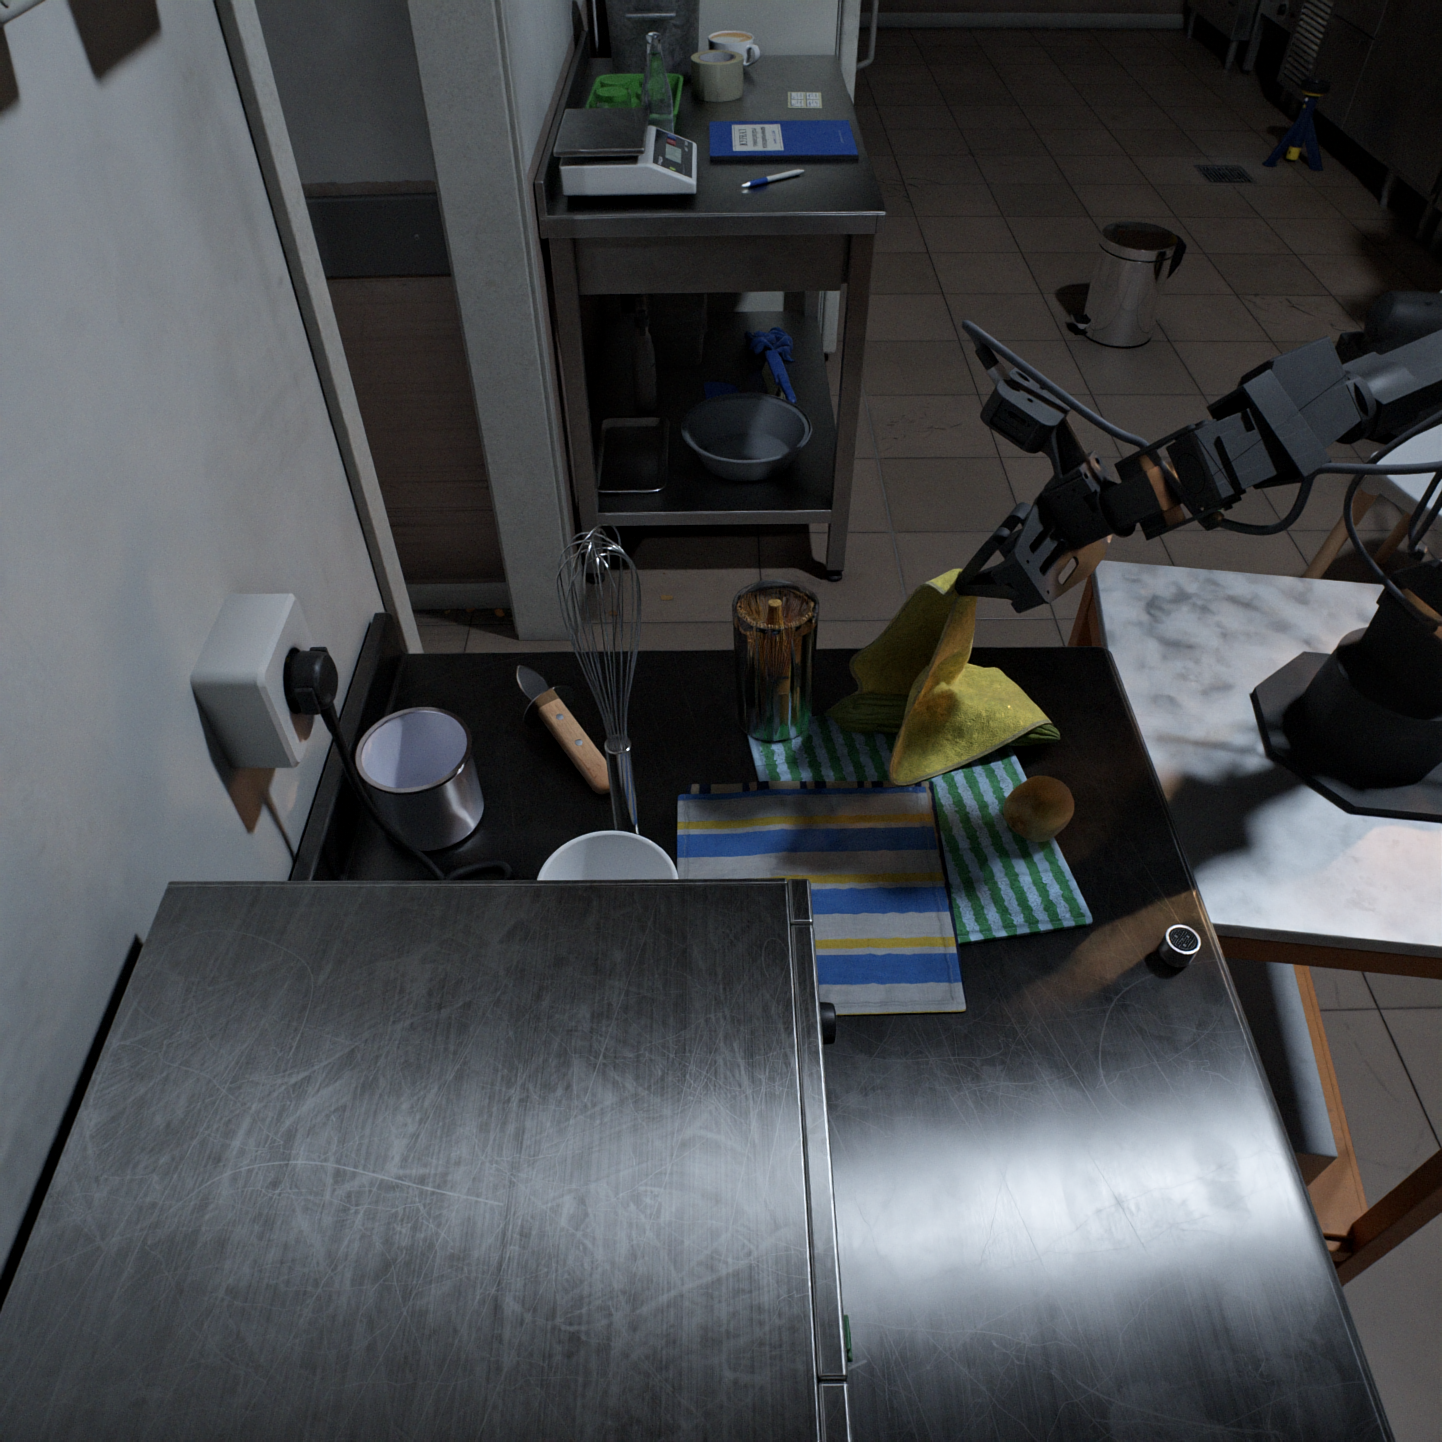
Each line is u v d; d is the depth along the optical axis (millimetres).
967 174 4330
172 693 621
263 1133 469
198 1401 396
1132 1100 707
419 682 988
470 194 1724
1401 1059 1705
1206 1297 623
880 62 5416
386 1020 506
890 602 2495
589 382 2756
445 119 1642
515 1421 392
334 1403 396
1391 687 939
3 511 469
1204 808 954
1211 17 5412
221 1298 422
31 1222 480
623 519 2418
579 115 2005
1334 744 977
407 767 891
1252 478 645
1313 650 1093
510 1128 470
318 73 1698
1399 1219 1221
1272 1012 1416
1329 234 3919
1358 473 635
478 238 1776
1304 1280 628
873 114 4852
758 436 2609
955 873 830
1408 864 908
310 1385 400
